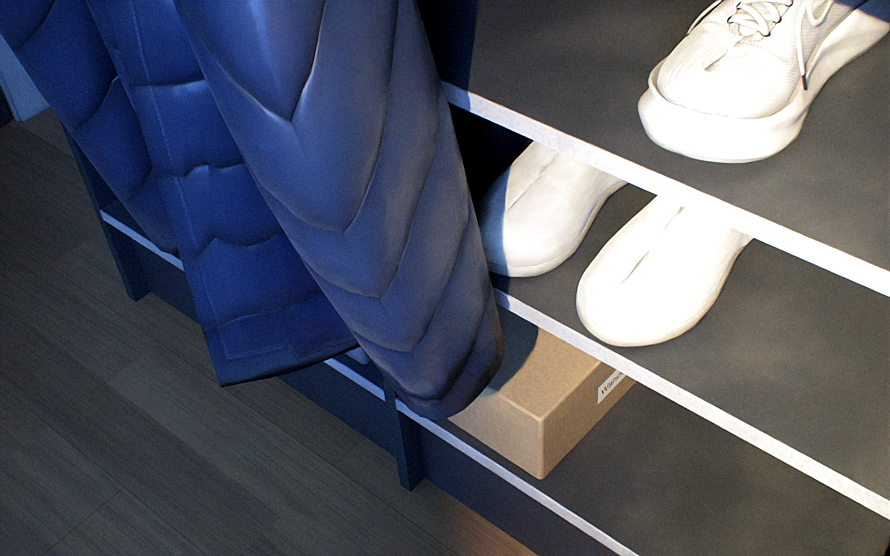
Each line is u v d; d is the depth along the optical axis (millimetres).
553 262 1020
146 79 820
